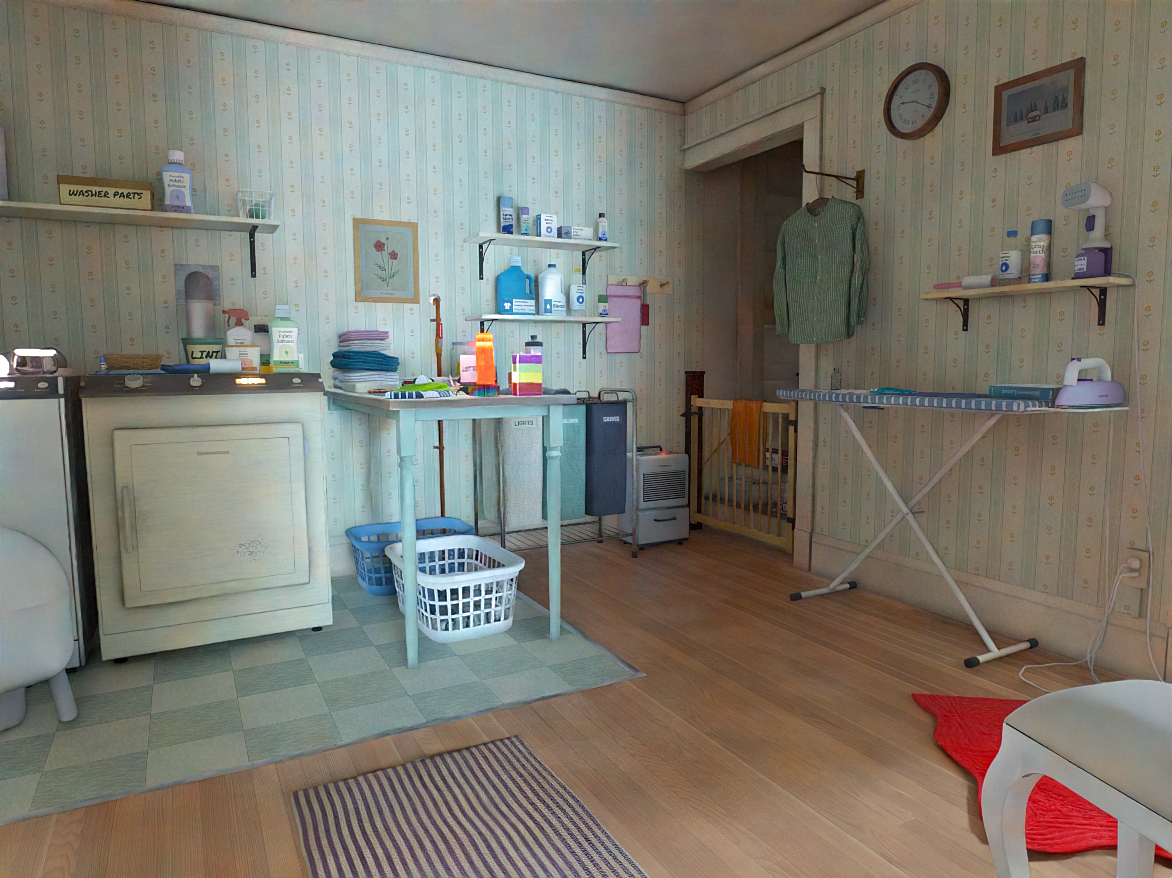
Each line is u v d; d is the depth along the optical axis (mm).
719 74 3807
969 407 2364
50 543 2321
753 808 1666
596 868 1456
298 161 3299
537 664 2479
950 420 2872
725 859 1493
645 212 4164
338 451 3491
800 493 3576
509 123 3746
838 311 3002
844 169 3257
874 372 3177
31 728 2038
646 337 4238
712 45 3455
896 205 3033
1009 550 2689
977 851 1506
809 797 1706
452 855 1502
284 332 2877
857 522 3302
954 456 2645
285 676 2388
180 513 2468
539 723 2071
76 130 2906
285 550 2636
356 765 1855
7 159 2810
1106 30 2309
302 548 2665
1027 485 2619
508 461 3494
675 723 2066
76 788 1747
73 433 2455
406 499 2380
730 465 4584
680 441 4412
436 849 1521
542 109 3822
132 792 1727
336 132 3364
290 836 1572
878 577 3191
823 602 3098
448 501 3767
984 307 2724
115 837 1564
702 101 4070
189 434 2463
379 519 3610
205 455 2489
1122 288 2316
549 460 2625
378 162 3462
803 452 3544
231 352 2778
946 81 2784
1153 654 2274
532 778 1776
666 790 1740
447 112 3593
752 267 4532
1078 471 2464
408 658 2444
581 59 3611
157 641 2508
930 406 2494
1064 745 1103
